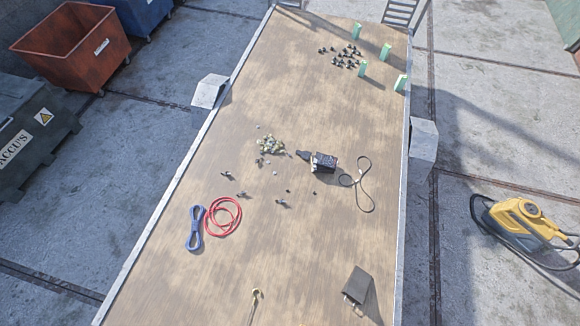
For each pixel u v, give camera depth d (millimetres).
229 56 3581
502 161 2756
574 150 2842
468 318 2010
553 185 2616
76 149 2763
